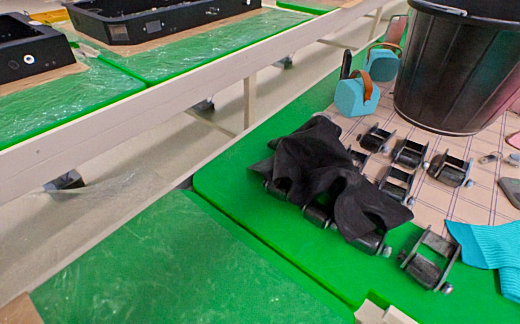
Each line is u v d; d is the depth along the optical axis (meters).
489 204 0.488
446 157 0.580
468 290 0.373
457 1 0.677
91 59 0.979
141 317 0.342
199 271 0.388
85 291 0.365
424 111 0.630
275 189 0.472
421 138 0.638
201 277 0.382
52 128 0.661
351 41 3.593
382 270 0.393
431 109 0.616
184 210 0.470
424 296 0.366
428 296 0.366
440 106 0.599
